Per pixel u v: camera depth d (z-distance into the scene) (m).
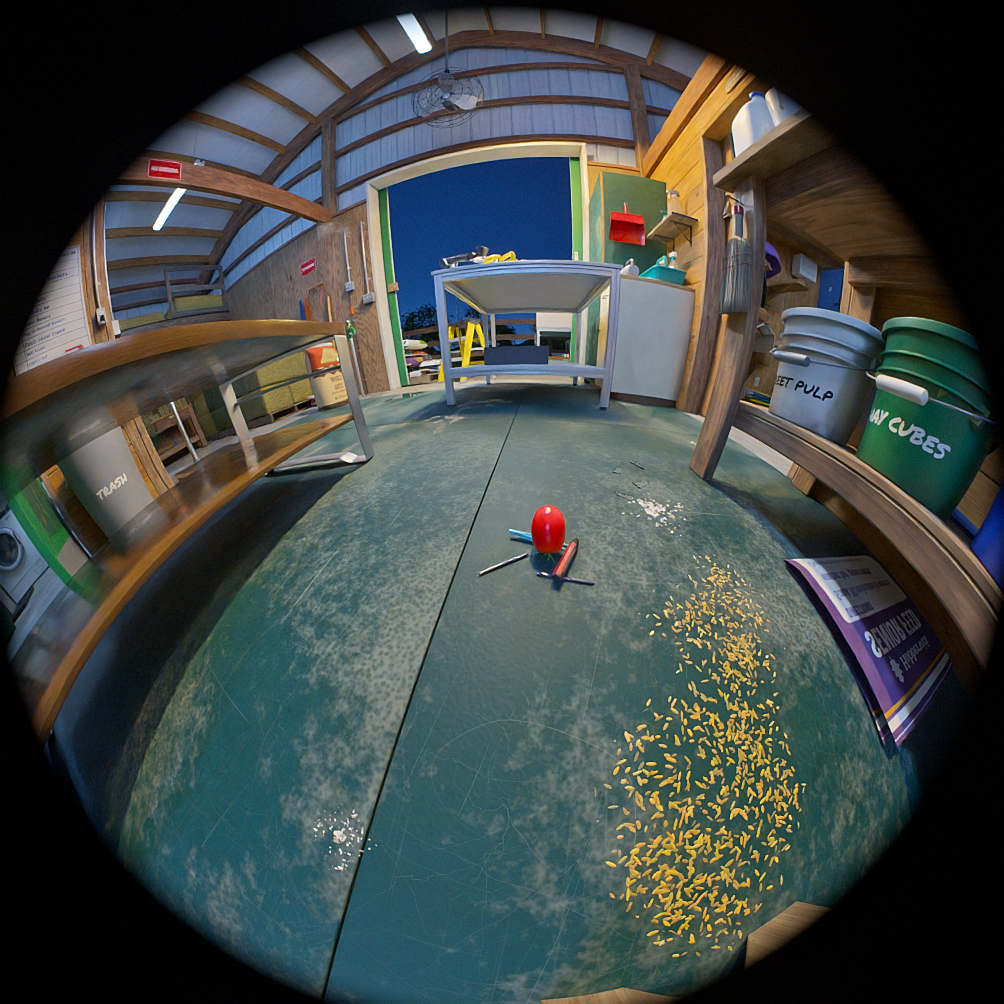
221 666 0.198
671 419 1.161
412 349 3.167
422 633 0.275
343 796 0.124
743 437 0.998
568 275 0.958
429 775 0.152
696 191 0.513
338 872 0.064
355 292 2.035
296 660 0.231
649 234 0.994
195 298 1.353
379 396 2.394
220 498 0.265
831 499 0.410
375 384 2.781
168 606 0.250
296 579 0.340
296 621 0.276
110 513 0.376
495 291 1.301
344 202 1.344
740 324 0.328
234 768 0.108
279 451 0.429
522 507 0.485
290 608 0.293
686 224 0.726
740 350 0.353
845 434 0.205
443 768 0.158
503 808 0.130
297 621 0.277
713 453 0.517
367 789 0.134
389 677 0.229
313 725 0.173
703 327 1.025
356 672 0.230
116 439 0.370
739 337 0.344
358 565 0.369
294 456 0.913
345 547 0.405
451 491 0.549
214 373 0.347
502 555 0.380
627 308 1.161
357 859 0.080
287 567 0.362
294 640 0.252
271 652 0.233
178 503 0.279
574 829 0.110
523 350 1.252
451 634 0.274
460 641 0.267
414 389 2.546
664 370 1.347
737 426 0.443
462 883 0.076
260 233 1.372
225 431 2.460
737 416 0.439
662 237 0.975
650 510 0.460
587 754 0.162
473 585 0.334
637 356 1.338
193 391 0.390
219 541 0.427
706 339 1.064
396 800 0.130
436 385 2.684
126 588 0.104
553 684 0.222
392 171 1.073
